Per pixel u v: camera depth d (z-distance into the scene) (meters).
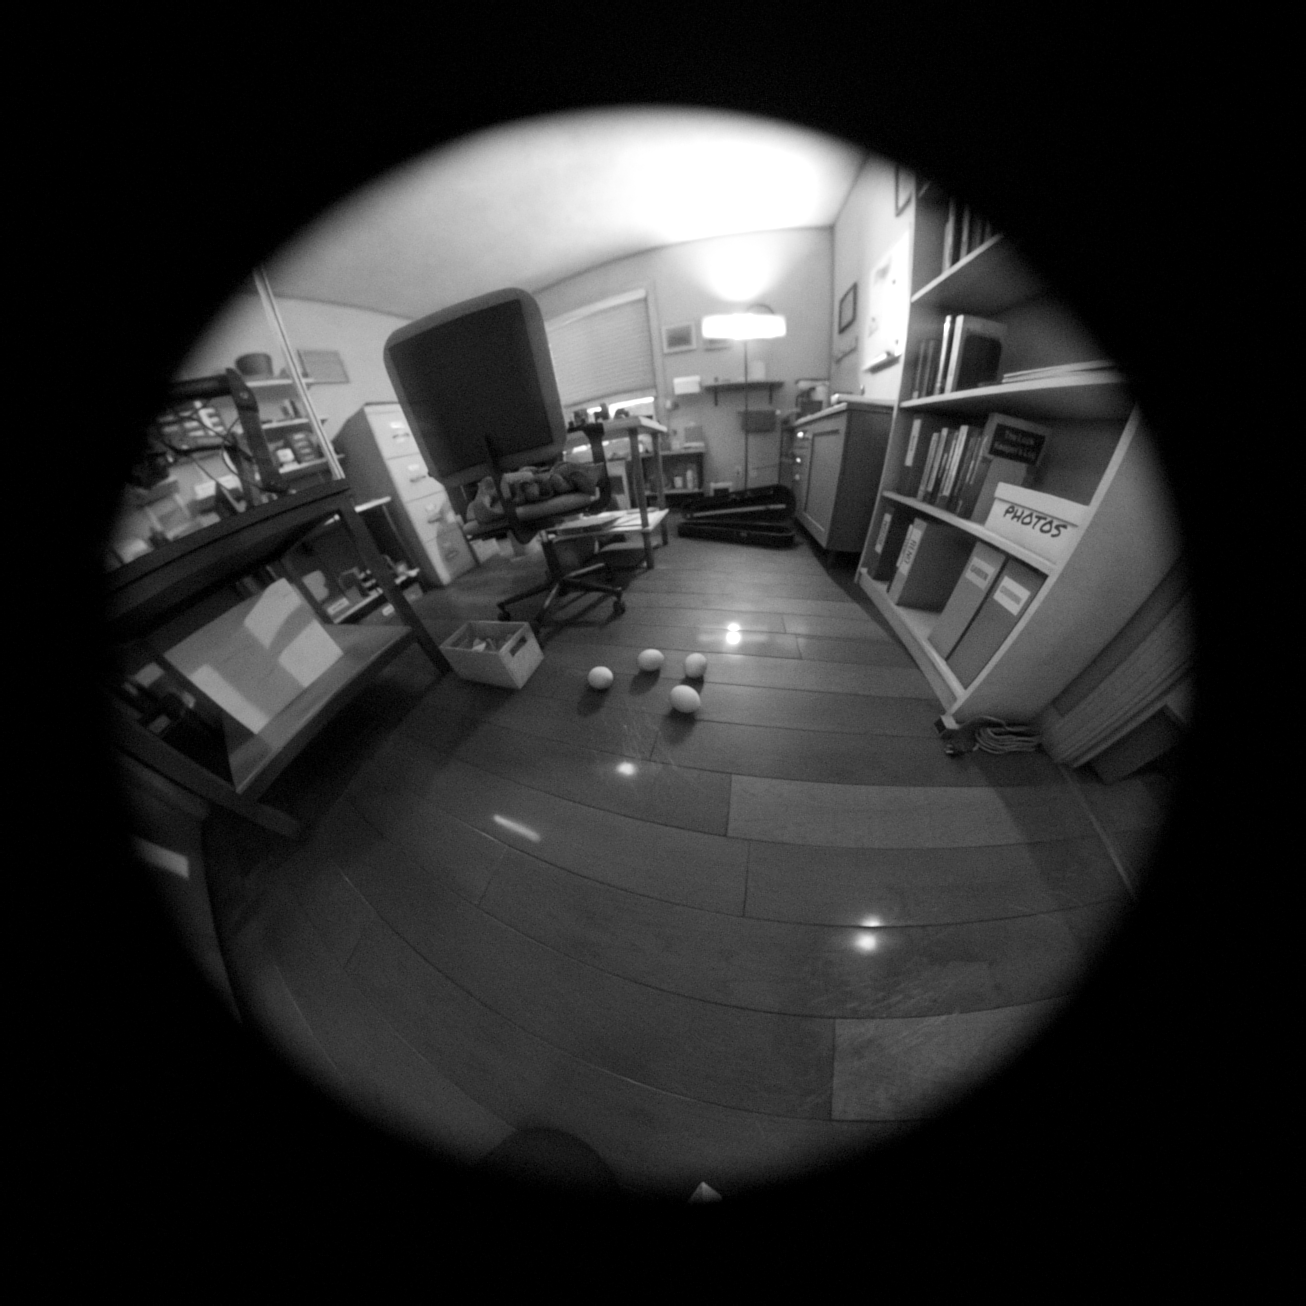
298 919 0.261
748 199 0.663
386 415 1.066
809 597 0.990
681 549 1.562
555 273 1.277
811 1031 0.179
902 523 0.736
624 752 0.581
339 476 0.443
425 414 0.446
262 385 0.555
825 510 1.088
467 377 0.417
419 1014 0.200
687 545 1.610
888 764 0.452
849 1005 0.191
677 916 0.330
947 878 0.269
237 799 0.271
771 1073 0.151
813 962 0.246
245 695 0.387
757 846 0.396
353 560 1.497
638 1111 0.132
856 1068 0.130
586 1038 0.204
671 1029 0.210
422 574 1.753
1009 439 0.306
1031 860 0.224
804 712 0.595
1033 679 0.340
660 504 1.498
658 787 0.509
